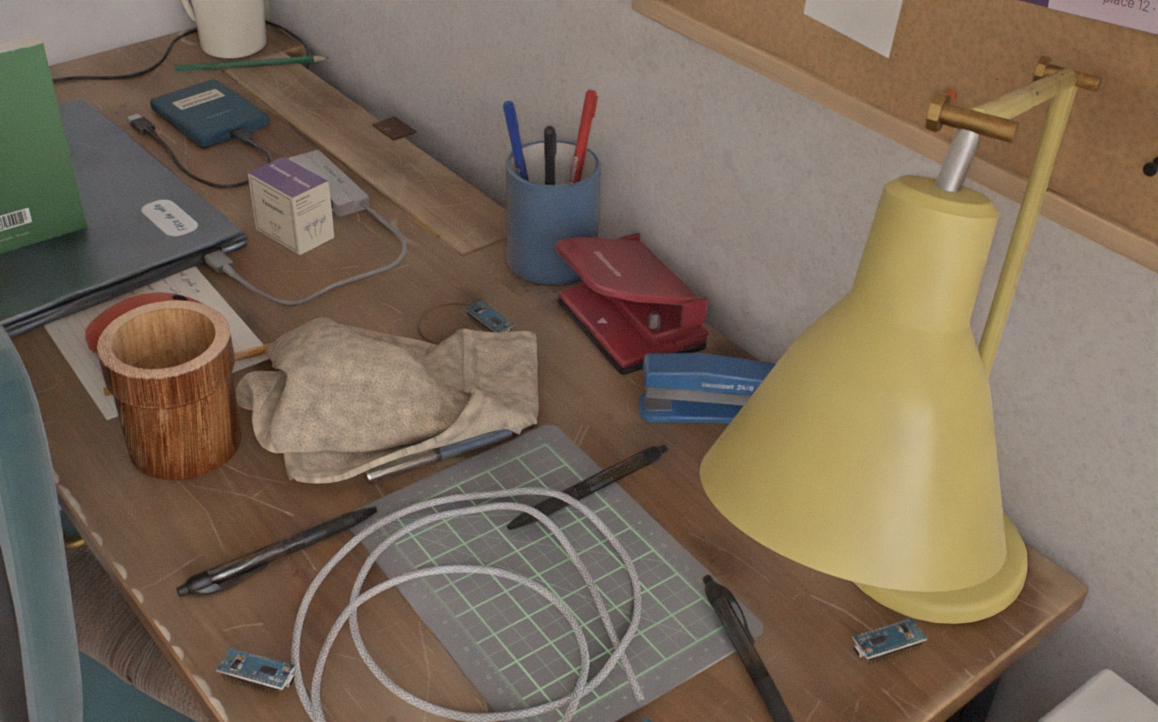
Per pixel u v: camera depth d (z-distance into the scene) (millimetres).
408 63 1353
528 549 870
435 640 811
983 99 793
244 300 1090
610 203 1162
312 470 914
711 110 1011
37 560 734
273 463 934
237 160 1274
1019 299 844
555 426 969
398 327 1066
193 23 1535
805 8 877
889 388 496
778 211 993
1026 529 914
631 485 925
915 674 799
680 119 1044
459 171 1353
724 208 1042
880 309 504
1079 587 859
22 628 767
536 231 1083
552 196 1060
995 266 850
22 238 1103
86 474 920
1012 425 889
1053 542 899
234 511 895
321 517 892
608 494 913
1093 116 739
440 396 936
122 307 1021
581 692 769
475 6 1215
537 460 939
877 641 803
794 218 982
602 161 1148
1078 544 882
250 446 947
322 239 1158
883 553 495
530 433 962
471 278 1124
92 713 1057
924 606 821
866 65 855
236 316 1071
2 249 1097
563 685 782
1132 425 811
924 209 487
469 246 1163
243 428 963
